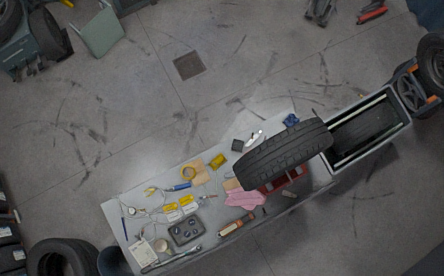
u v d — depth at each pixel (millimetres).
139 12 3798
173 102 3526
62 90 3574
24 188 3309
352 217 3228
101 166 3370
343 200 3272
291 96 3534
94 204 3276
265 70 3605
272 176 1829
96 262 2882
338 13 3787
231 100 3526
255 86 3562
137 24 3758
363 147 2823
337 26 3742
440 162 3347
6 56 3190
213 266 3133
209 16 3770
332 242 3173
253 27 3732
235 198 2405
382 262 3106
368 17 3640
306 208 3259
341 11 3794
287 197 2423
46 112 3515
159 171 3357
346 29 3733
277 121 2558
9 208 3030
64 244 2606
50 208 3261
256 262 3139
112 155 3397
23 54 3342
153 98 3538
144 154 3398
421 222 3193
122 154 3399
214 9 3793
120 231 2368
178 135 3442
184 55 3653
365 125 2581
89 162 3380
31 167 3366
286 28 3730
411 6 3595
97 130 3460
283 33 3714
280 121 2558
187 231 2364
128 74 3607
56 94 3564
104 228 3219
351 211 3243
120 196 2430
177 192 2438
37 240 3175
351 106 2857
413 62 2568
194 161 2486
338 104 3512
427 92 2871
